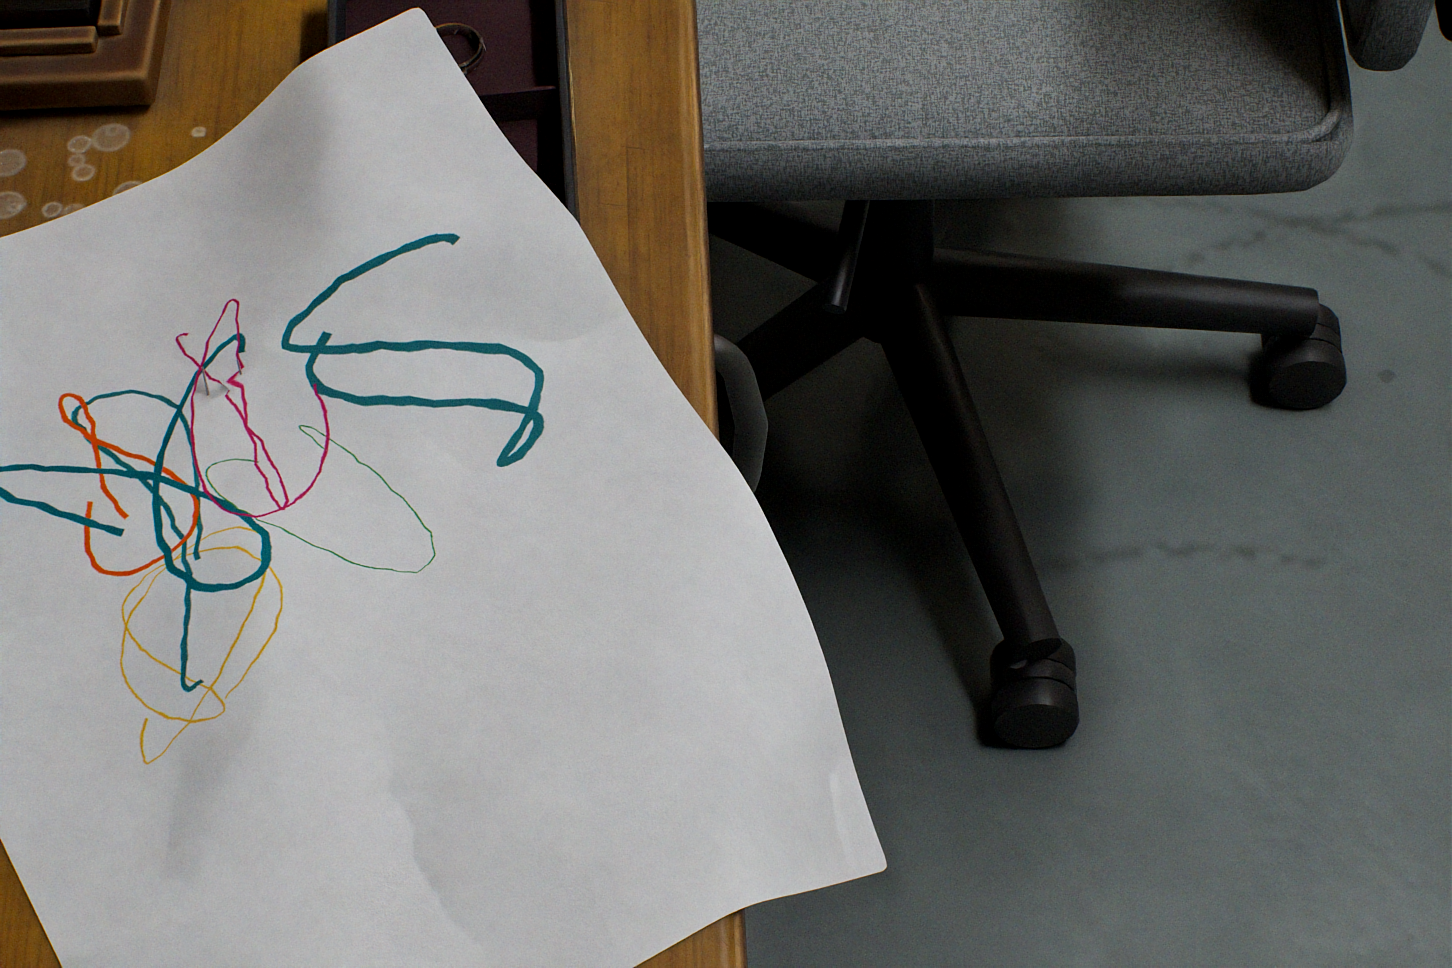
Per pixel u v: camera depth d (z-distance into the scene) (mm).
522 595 672
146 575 676
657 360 714
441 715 651
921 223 1534
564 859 627
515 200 728
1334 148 1183
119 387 717
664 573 673
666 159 761
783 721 663
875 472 1643
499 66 779
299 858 628
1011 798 1502
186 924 620
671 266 737
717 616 668
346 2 799
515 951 613
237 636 657
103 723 653
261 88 786
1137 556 1597
